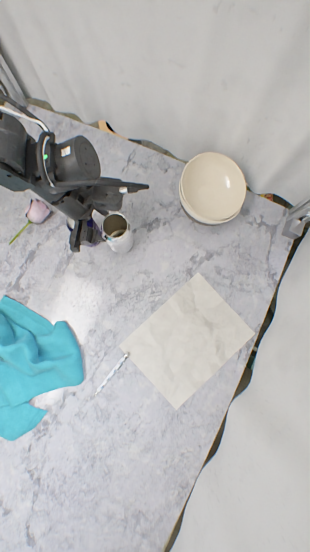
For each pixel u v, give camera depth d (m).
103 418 0.540
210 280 0.576
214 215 0.526
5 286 0.575
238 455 0.441
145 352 0.557
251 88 0.363
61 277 0.578
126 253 0.584
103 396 0.546
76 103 0.564
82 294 0.573
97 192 0.347
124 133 0.606
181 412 0.542
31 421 0.528
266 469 0.347
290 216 0.572
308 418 0.331
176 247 0.585
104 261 0.582
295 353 0.422
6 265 0.581
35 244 0.587
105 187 0.349
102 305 0.570
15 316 0.563
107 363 0.555
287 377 0.413
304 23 0.251
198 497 0.483
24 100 0.611
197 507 0.469
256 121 0.420
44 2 0.345
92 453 0.531
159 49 0.365
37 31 0.420
